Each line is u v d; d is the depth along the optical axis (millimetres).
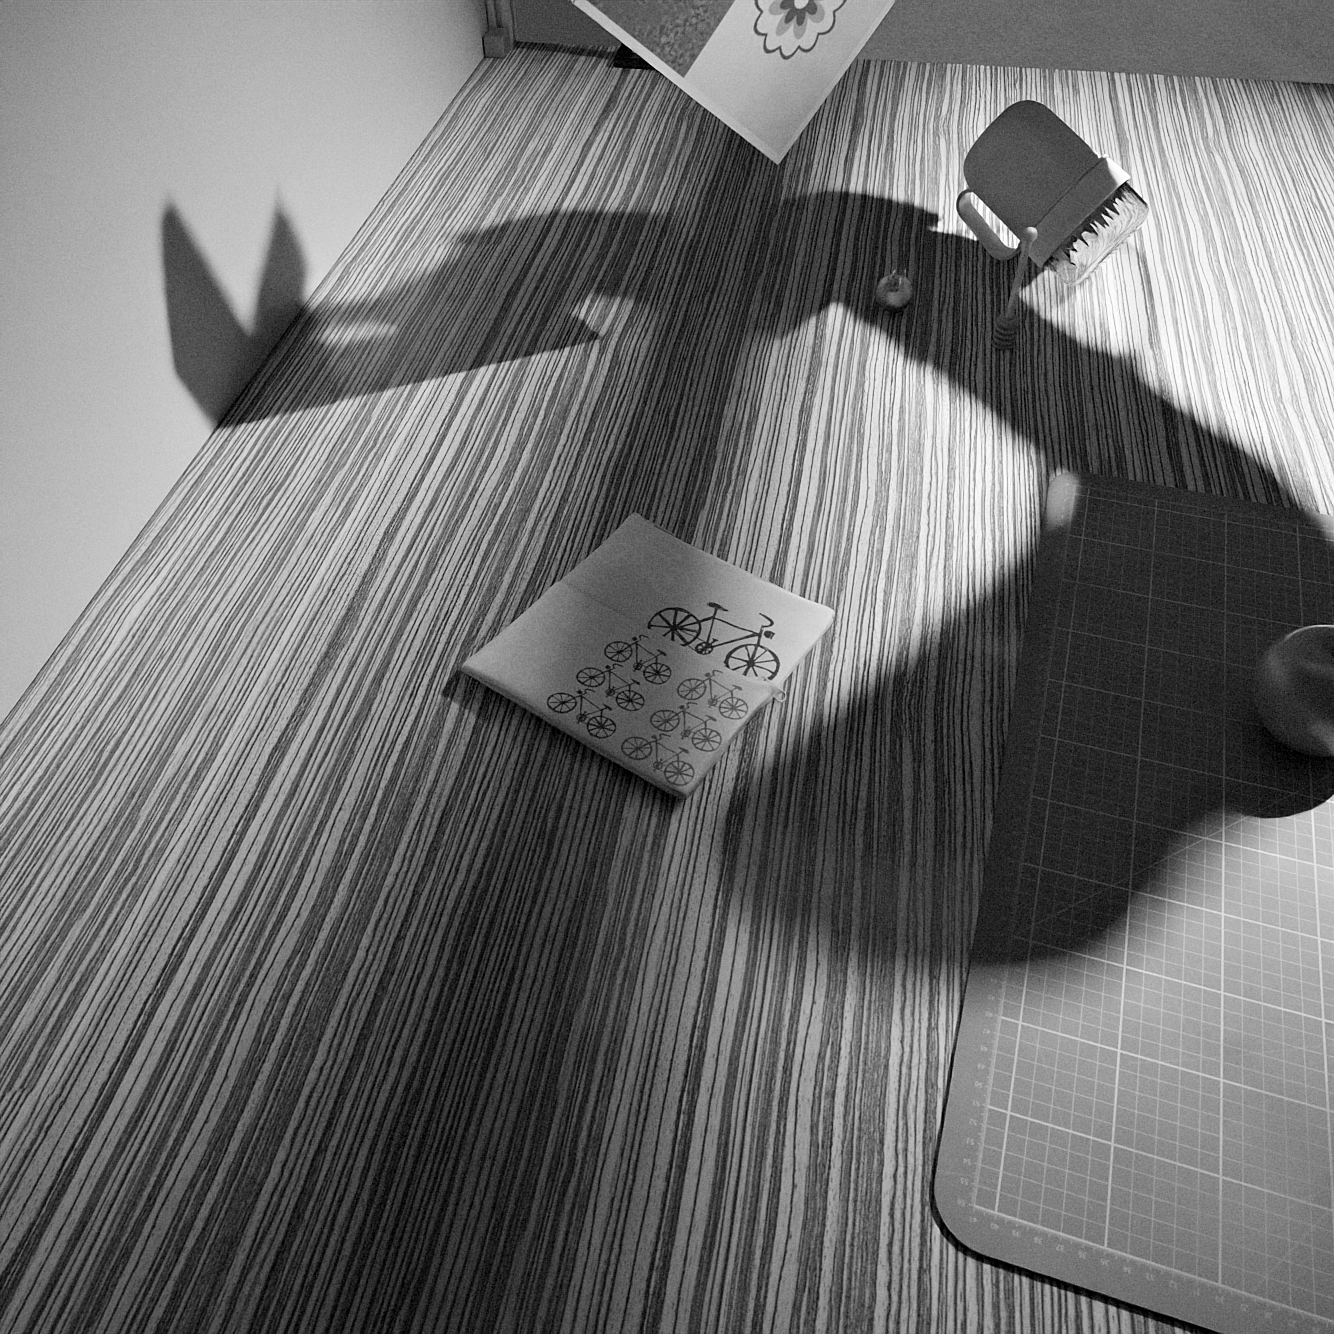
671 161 1315
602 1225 561
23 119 730
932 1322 530
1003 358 1041
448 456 964
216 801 734
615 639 801
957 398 1003
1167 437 960
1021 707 768
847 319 1089
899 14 3883
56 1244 561
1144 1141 579
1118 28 3761
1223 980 636
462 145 1354
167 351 913
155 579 872
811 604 823
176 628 837
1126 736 750
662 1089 605
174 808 731
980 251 1167
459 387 1030
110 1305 543
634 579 845
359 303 1127
